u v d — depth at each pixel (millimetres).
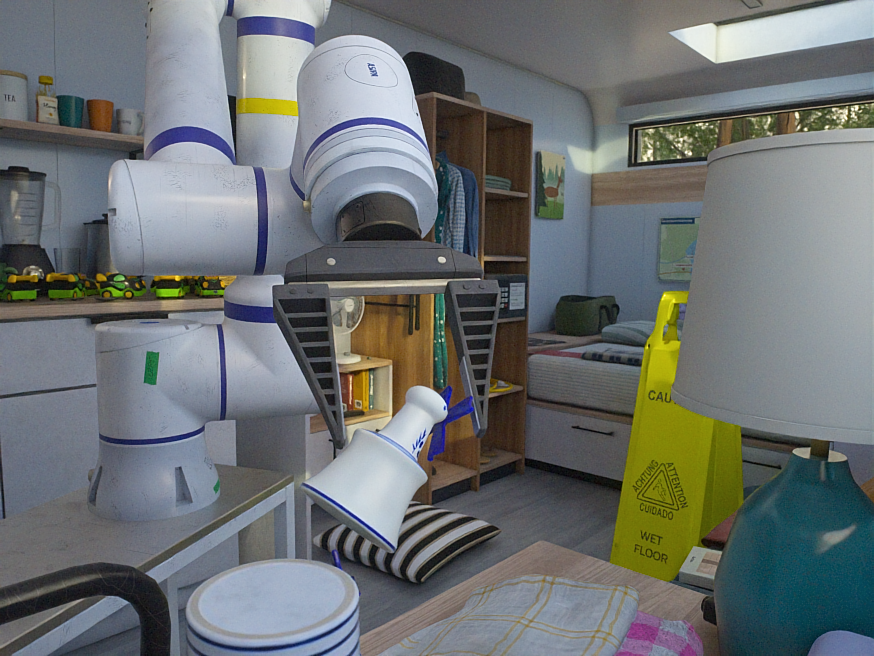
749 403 392
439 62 2738
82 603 743
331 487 347
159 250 549
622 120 4244
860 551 410
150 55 720
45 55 2022
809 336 370
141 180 539
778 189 385
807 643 410
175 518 983
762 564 435
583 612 477
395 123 485
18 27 1960
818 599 410
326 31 2804
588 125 4432
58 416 1603
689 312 457
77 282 1744
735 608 447
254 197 569
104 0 2136
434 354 2780
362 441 367
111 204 528
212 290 1897
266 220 571
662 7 2862
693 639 465
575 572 632
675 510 1919
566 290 4380
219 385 1013
